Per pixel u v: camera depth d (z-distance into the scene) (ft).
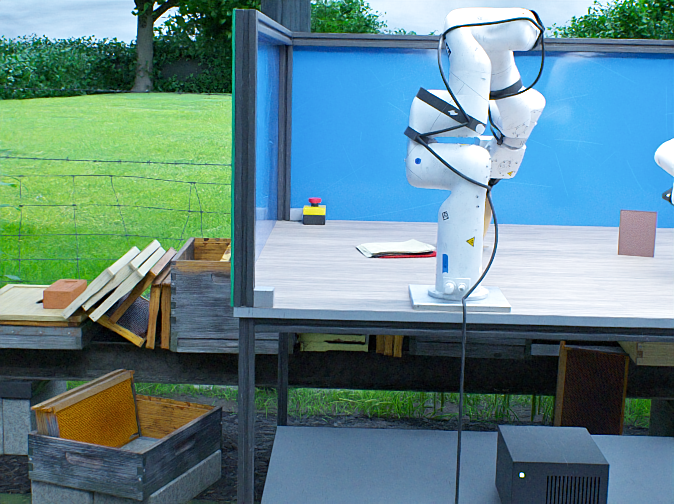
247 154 6.927
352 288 7.774
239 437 7.270
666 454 10.923
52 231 28.955
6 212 32.072
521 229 10.907
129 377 12.196
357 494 9.713
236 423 13.888
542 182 11.178
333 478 10.080
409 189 11.218
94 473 10.701
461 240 7.197
